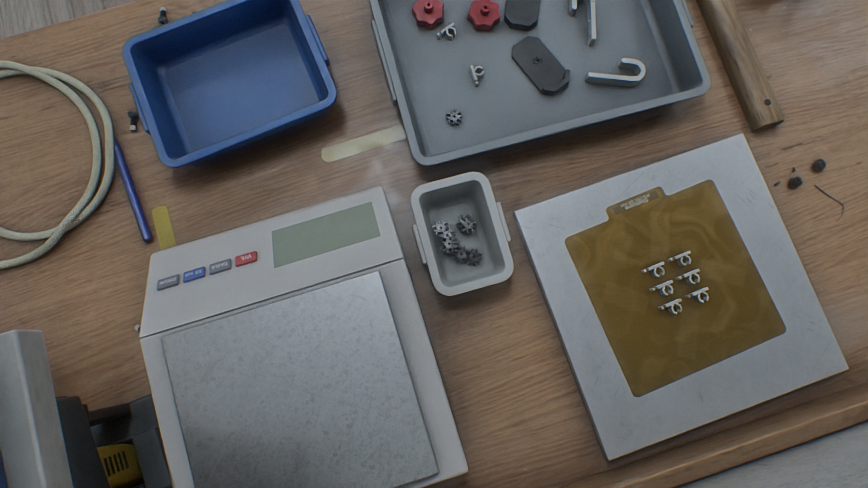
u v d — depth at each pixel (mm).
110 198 654
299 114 620
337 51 687
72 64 681
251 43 683
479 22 677
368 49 687
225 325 528
